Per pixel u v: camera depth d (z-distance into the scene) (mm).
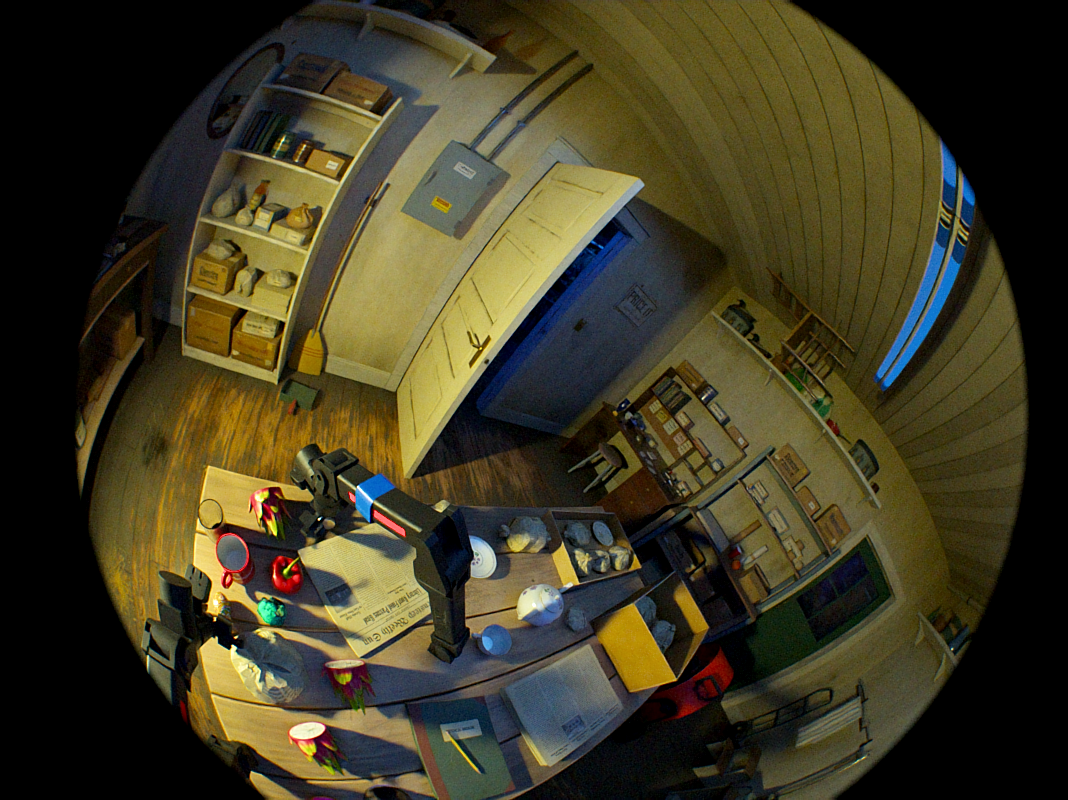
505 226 1558
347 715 264
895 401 1085
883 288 699
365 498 370
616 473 3374
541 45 705
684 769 915
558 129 1206
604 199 1005
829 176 539
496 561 844
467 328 1542
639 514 2464
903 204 262
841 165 426
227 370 1086
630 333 2757
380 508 365
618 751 991
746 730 1189
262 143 447
